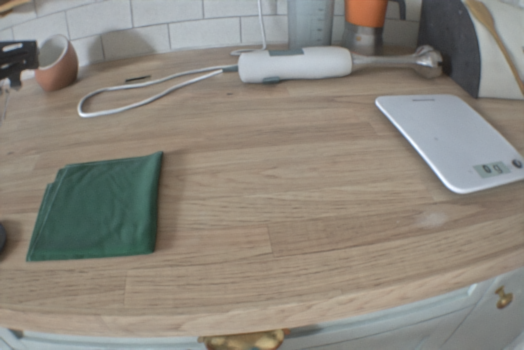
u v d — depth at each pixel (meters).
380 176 0.398
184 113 0.515
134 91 0.583
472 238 0.318
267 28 0.733
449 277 0.294
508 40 0.535
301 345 0.418
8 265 0.296
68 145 0.462
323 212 0.357
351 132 0.469
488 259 0.295
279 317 0.287
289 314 0.285
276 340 0.364
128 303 0.275
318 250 0.320
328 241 0.327
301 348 0.428
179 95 0.561
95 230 0.333
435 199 0.366
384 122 0.491
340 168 0.410
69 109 0.549
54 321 0.266
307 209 0.360
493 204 0.355
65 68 0.597
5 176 0.411
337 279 0.294
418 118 0.466
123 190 0.379
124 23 0.680
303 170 0.408
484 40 0.528
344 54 0.567
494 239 0.314
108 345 0.385
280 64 0.558
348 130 0.473
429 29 0.671
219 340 0.357
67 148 0.456
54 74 0.587
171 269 0.305
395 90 0.575
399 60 0.592
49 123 0.516
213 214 0.357
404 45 0.779
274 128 0.478
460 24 0.556
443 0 0.588
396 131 0.473
